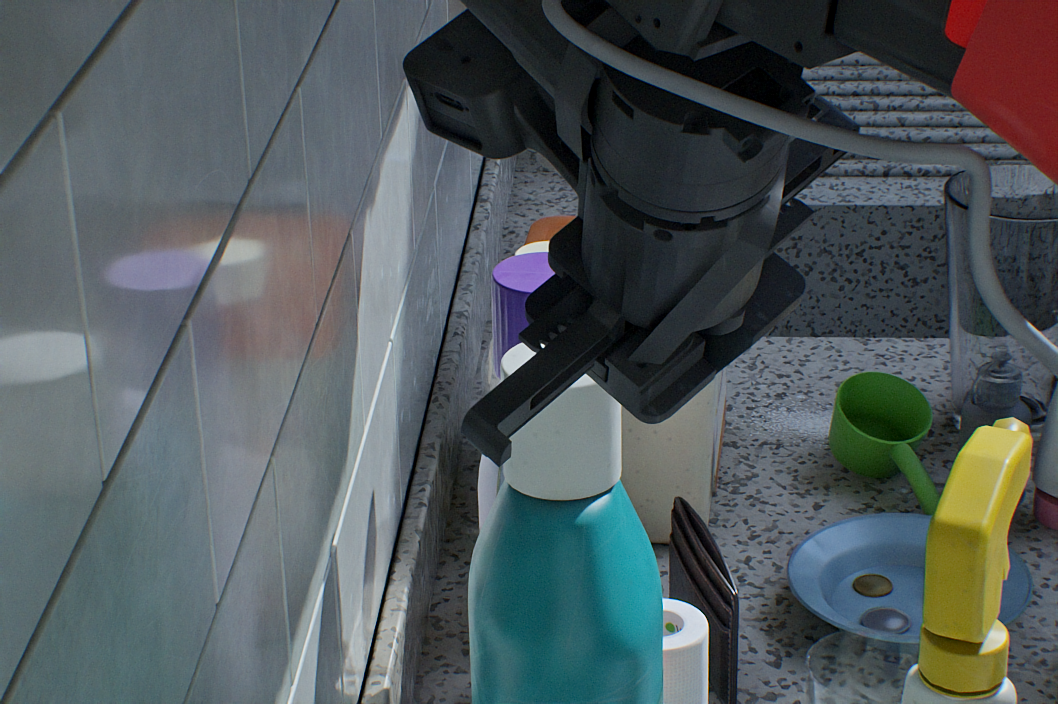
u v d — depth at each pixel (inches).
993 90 20.35
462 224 55.88
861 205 72.56
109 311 21.62
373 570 40.29
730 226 25.20
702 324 26.93
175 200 24.38
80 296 20.69
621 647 31.65
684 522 43.27
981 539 30.73
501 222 62.16
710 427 46.34
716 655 41.72
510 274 36.96
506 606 31.86
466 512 49.05
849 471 50.29
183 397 24.82
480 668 32.75
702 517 47.27
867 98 78.21
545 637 31.45
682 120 23.50
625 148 24.31
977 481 31.46
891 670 43.21
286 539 31.39
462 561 47.21
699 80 23.78
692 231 25.13
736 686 41.54
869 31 21.26
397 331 43.37
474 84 27.06
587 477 31.75
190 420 25.18
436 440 47.13
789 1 21.68
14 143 18.49
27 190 18.86
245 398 28.33
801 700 42.38
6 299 18.31
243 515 28.28
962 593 31.12
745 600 45.58
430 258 48.90
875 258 73.29
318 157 33.82
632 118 23.82
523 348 32.20
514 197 65.45
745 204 24.96
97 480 21.21
